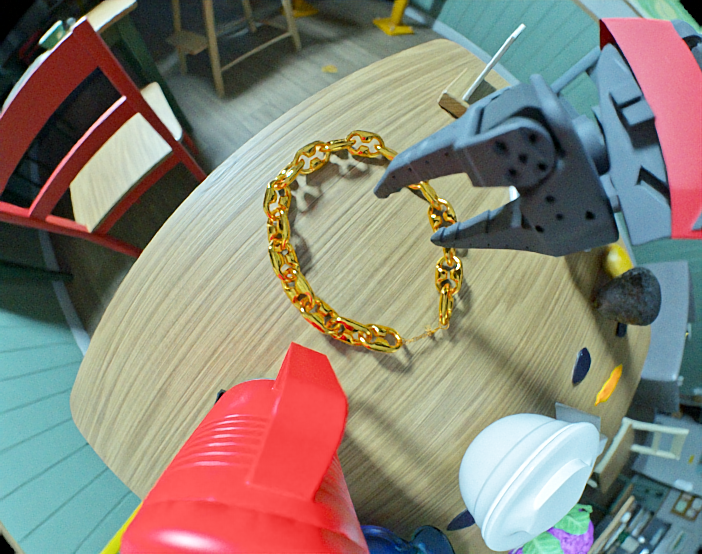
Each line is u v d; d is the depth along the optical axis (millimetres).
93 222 384
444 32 1119
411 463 175
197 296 159
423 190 173
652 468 1022
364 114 187
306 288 154
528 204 68
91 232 392
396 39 1072
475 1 732
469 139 62
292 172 157
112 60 129
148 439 141
